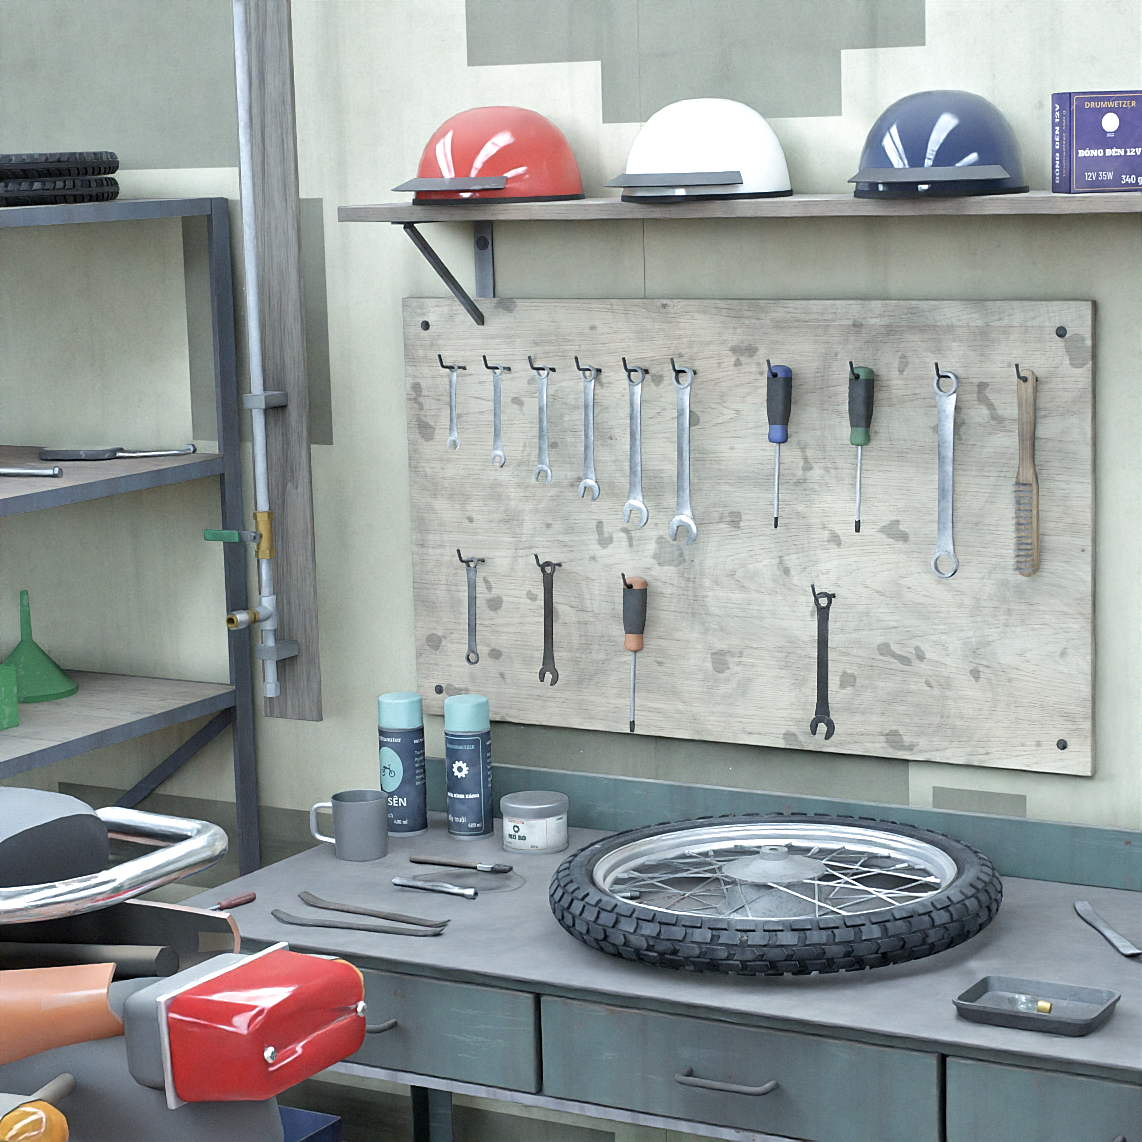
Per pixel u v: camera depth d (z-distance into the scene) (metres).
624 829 3.944
